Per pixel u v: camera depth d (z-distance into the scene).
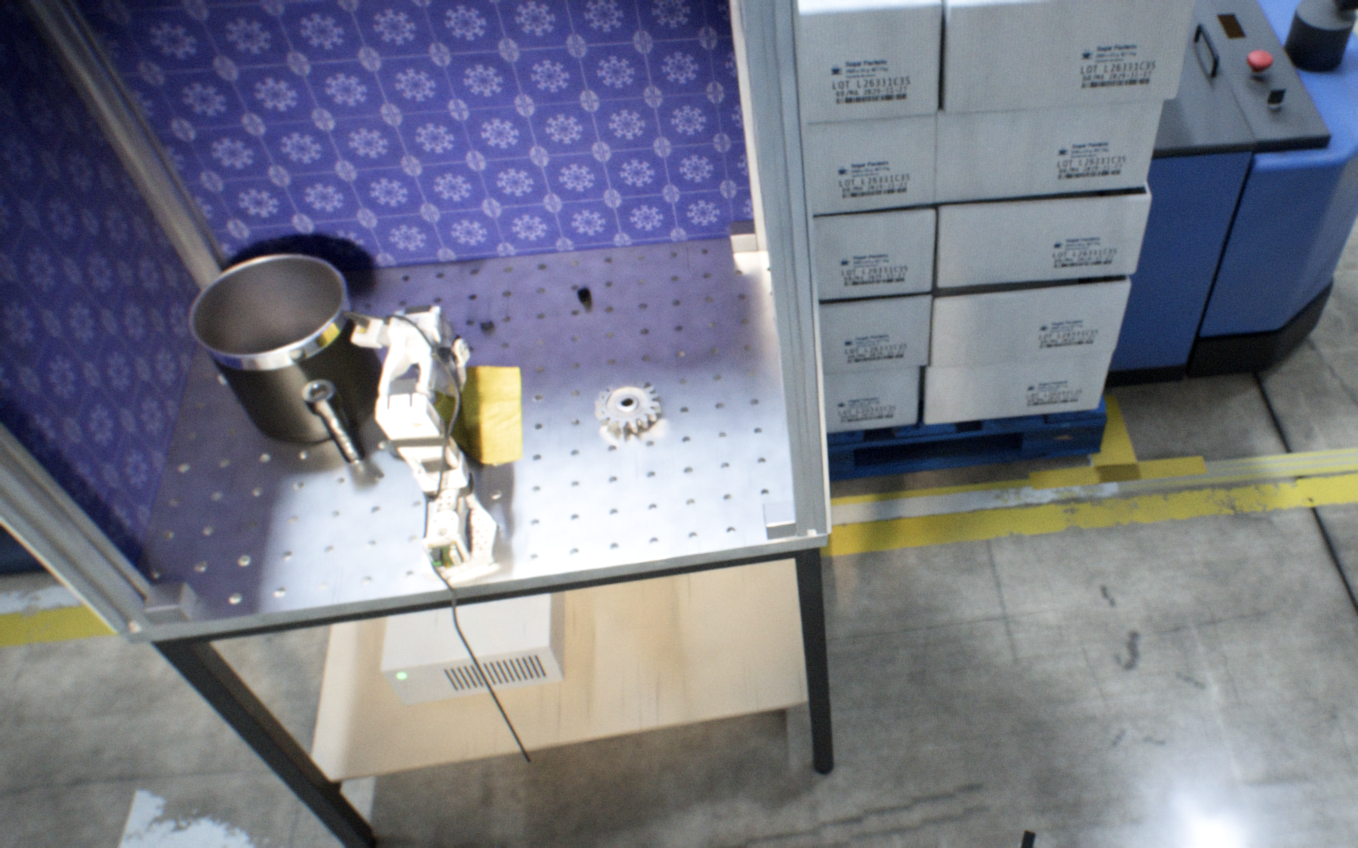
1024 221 2.133
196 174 1.680
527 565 1.535
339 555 1.535
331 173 1.717
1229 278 2.549
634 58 1.662
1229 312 2.634
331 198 1.749
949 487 2.618
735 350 1.782
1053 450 2.665
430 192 1.771
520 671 1.999
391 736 1.980
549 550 1.550
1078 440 2.648
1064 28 1.837
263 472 1.612
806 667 1.873
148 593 1.452
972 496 2.605
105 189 1.552
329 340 1.556
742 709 2.027
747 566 2.205
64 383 1.407
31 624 2.339
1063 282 2.371
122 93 1.555
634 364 1.757
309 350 1.537
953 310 2.250
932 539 2.528
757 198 1.835
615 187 1.821
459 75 1.635
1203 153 2.273
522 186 1.791
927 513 2.572
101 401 1.479
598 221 1.865
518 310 1.817
